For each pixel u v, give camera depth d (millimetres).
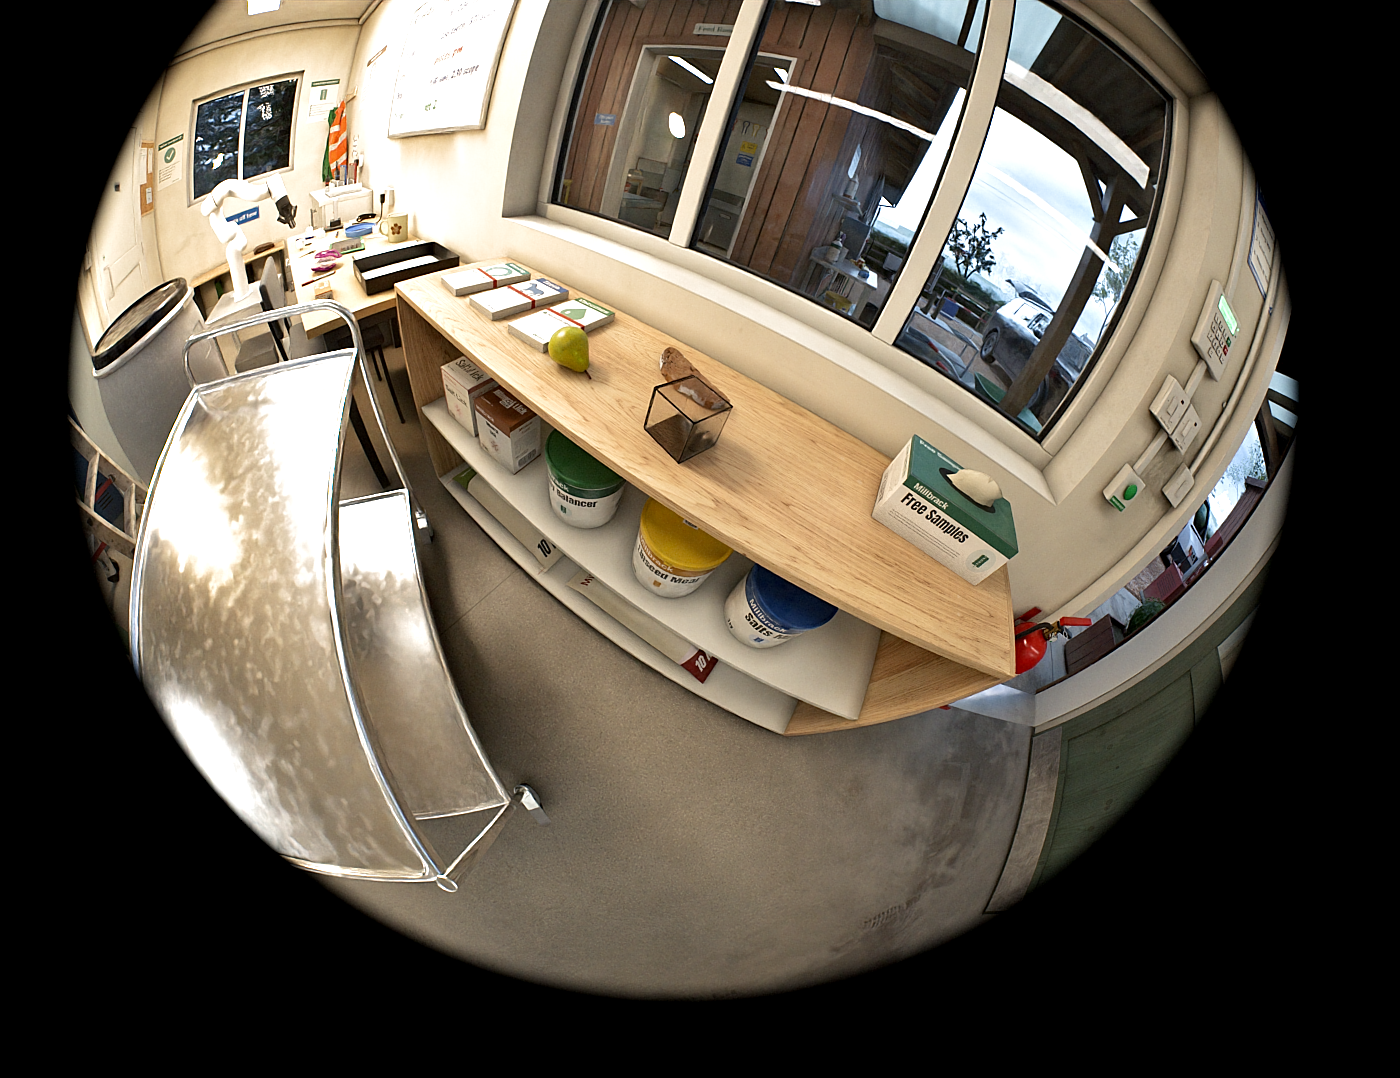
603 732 668
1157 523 246
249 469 266
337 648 185
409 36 725
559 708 694
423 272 890
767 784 585
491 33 582
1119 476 318
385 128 1091
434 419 872
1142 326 280
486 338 578
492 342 574
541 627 883
